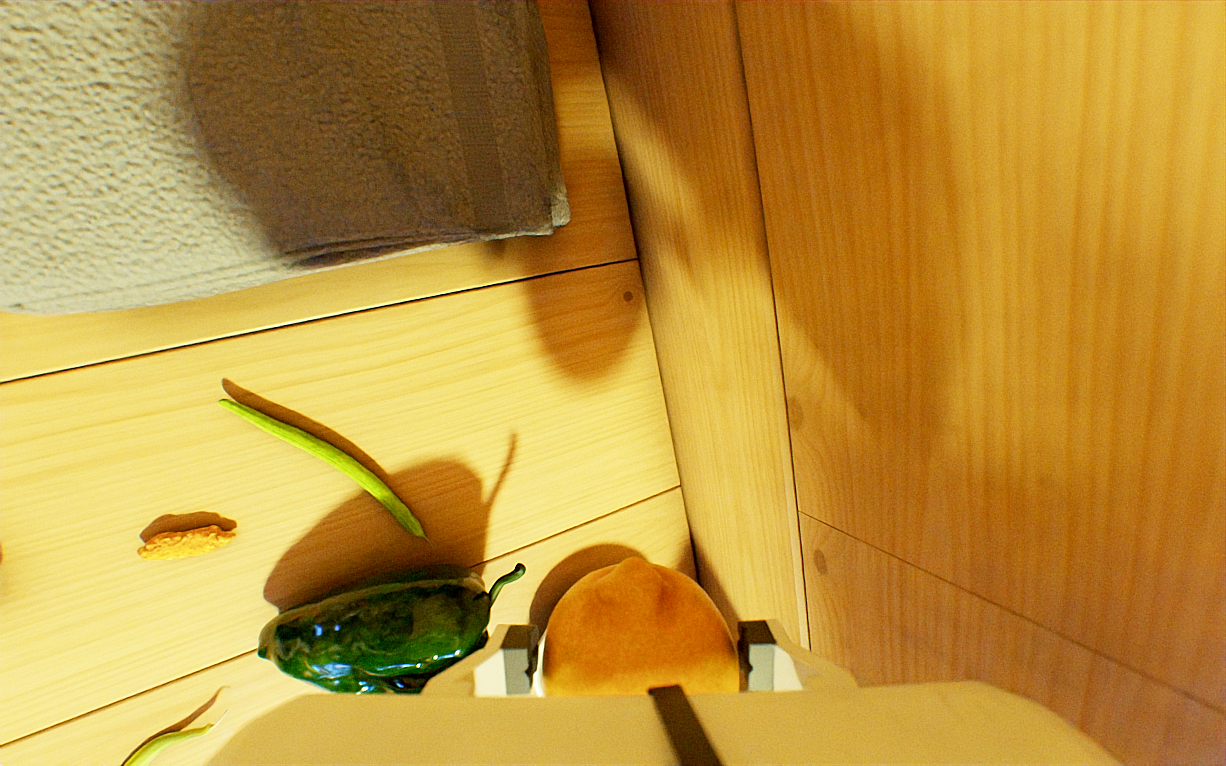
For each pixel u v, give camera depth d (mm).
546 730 100
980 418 127
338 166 151
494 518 271
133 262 139
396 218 164
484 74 171
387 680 210
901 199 129
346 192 154
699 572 345
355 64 149
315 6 141
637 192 266
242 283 191
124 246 136
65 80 120
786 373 196
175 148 132
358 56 150
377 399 234
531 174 189
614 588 153
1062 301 102
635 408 299
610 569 174
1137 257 88
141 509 199
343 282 220
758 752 93
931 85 113
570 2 242
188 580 210
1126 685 110
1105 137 87
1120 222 89
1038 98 95
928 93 114
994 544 132
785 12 144
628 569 156
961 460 135
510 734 99
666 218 246
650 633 142
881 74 123
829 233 155
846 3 126
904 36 115
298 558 229
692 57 190
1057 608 121
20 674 188
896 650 181
